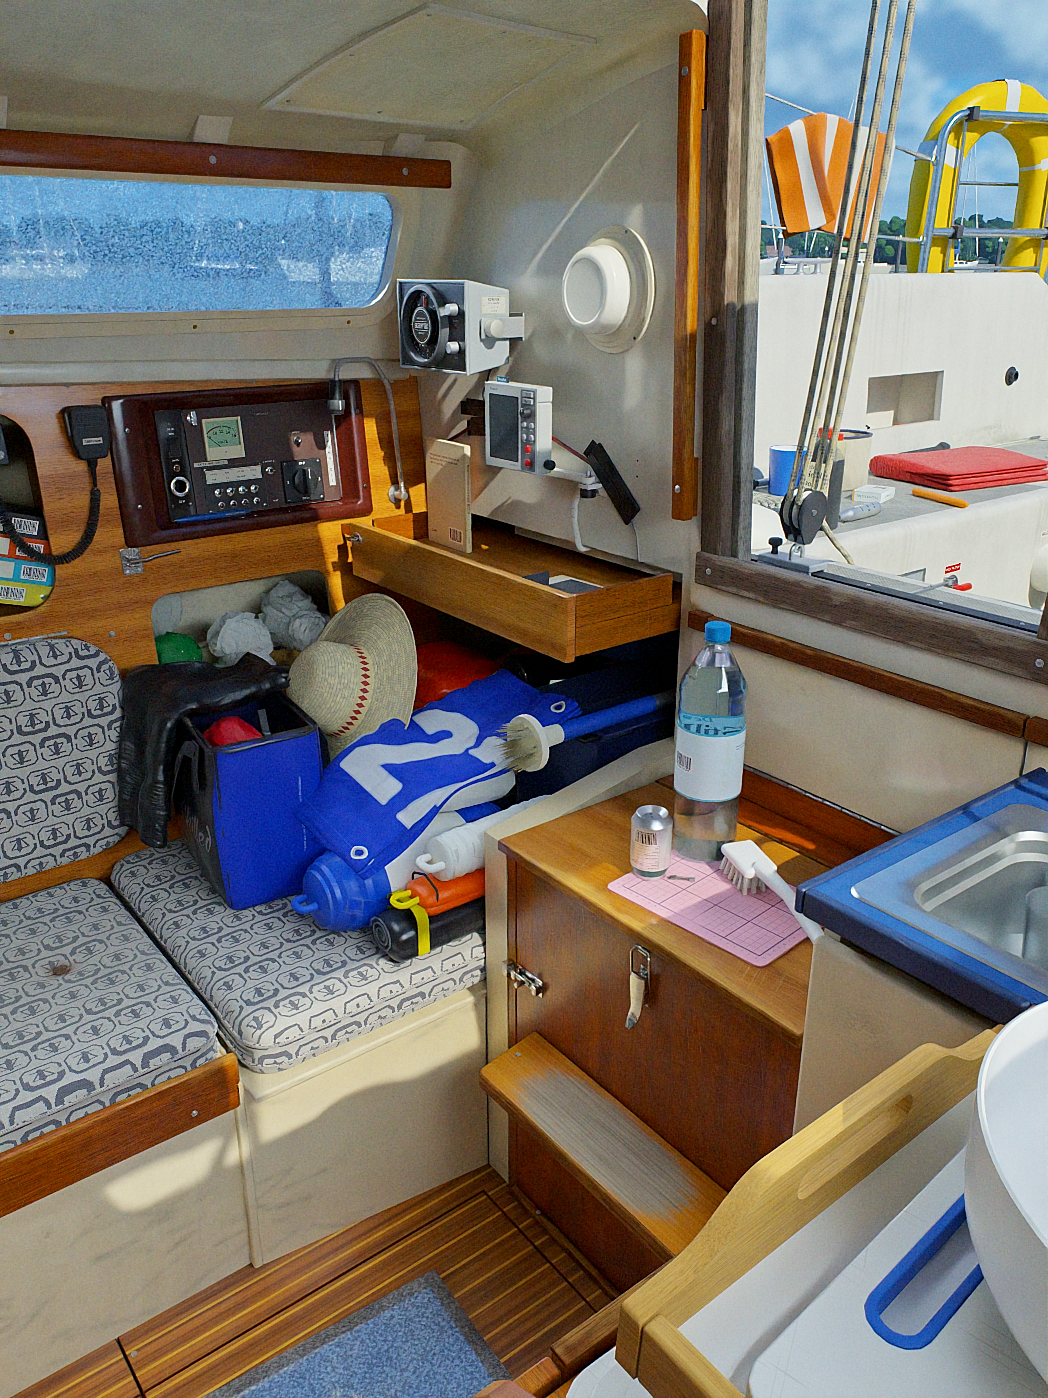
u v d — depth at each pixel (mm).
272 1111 1542
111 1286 1483
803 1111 1068
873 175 2751
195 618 2247
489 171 1801
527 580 1615
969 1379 488
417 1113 1686
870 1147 604
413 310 1874
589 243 1646
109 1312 1494
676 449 1554
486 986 1689
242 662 1864
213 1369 1469
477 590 1708
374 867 1599
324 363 1962
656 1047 1363
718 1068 1276
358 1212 1687
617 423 1691
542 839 1518
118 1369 1469
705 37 1389
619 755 1766
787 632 1503
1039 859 1091
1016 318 2809
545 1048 1549
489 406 1742
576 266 1604
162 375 1796
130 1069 1416
